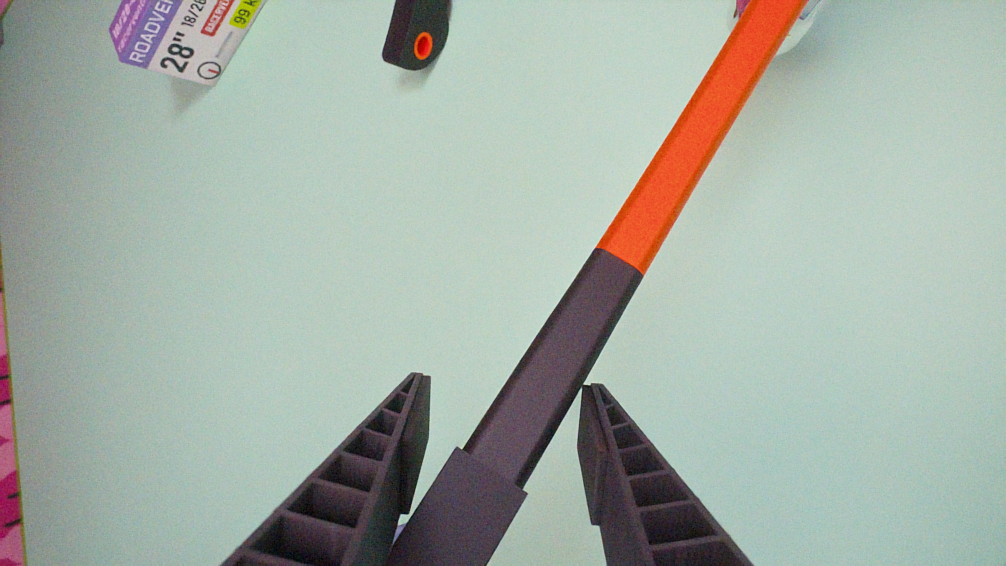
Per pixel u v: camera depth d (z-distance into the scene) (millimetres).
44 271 803
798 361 281
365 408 446
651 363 322
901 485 257
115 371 678
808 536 277
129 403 657
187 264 595
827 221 276
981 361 243
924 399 253
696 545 99
